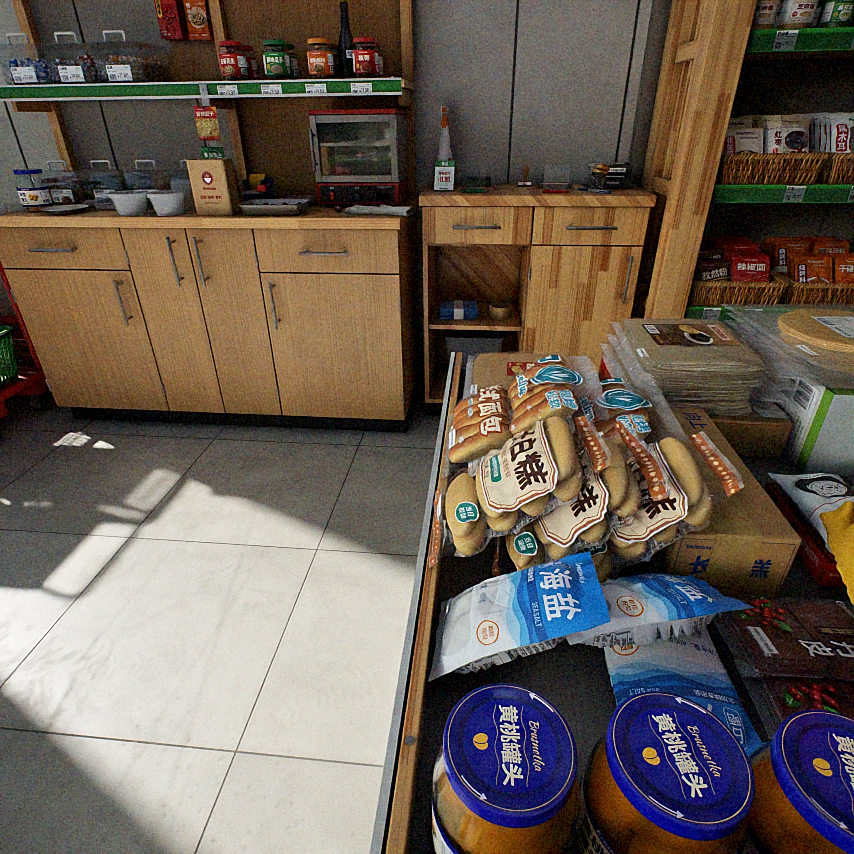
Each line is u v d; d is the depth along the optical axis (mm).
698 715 368
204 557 1599
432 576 612
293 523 1731
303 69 2017
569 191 1913
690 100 1609
